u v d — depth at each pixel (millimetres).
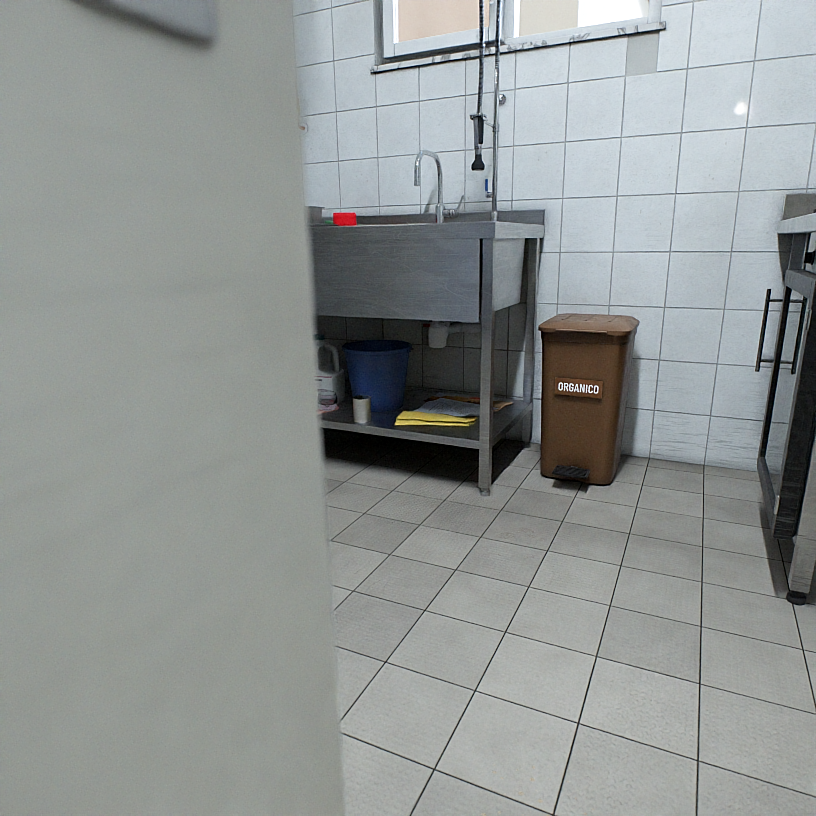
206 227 163
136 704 159
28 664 130
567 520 1851
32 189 120
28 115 117
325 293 2080
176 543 166
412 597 1463
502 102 2244
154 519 158
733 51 1902
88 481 139
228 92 165
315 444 223
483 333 1882
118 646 151
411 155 2462
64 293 128
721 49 1914
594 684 1164
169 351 156
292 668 225
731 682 1160
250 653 201
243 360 182
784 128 1897
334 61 2500
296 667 228
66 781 141
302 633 229
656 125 2051
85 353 135
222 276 171
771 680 1163
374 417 2274
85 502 139
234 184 171
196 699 179
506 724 1071
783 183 1937
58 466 132
